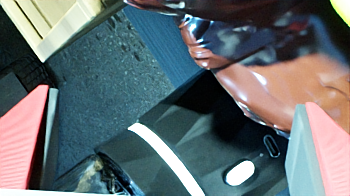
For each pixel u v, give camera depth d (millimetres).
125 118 4397
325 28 181
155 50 417
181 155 321
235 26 182
